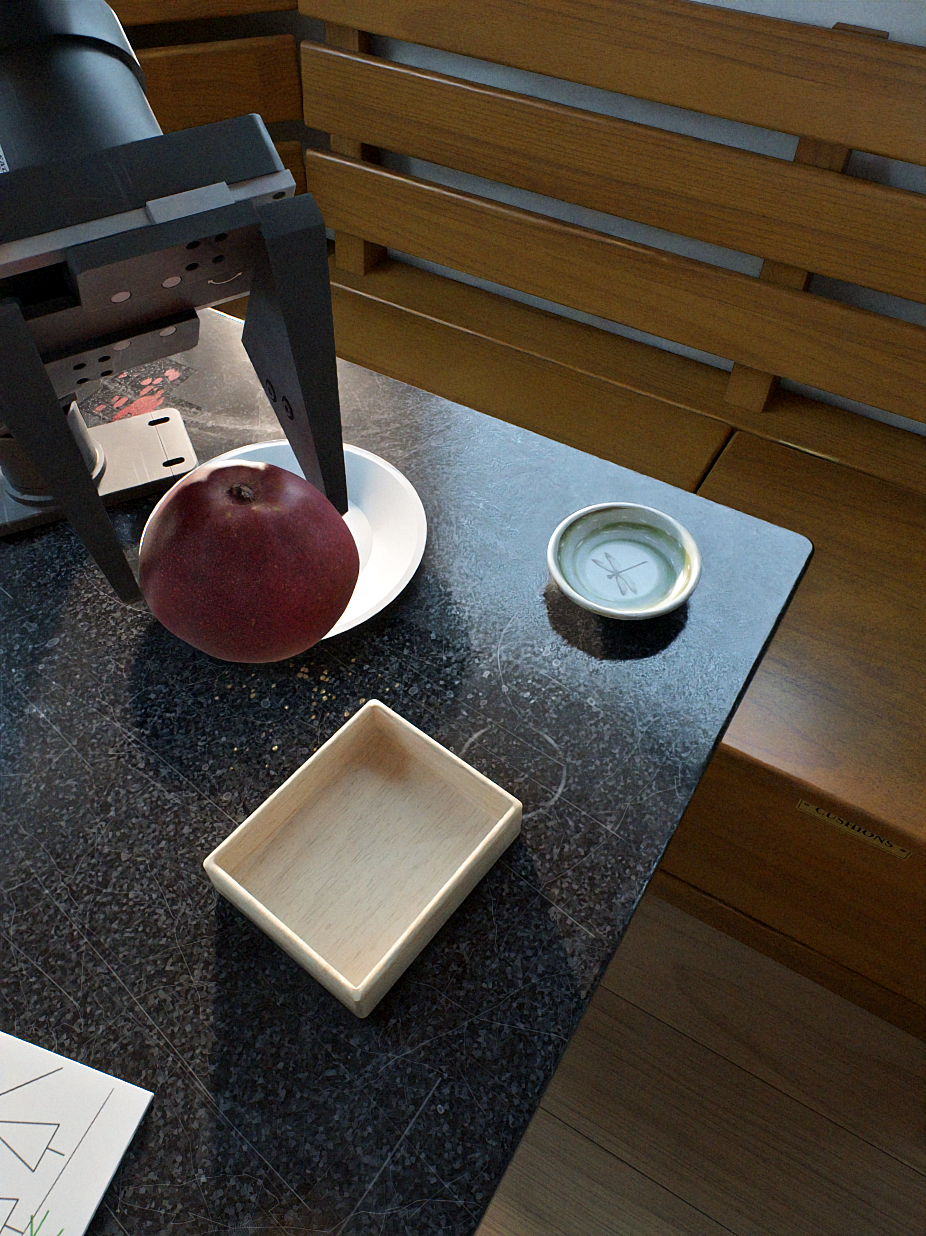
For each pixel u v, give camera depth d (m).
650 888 1.236
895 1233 1.017
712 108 0.943
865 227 0.935
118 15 1.089
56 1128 0.412
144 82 0.291
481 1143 0.409
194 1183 0.401
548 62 0.999
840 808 0.820
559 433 1.118
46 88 0.257
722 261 1.107
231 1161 0.406
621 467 0.673
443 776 0.512
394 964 0.433
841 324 1.001
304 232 0.271
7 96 0.257
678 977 1.185
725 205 0.991
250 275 0.297
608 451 1.097
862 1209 1.031
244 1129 0.413
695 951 1.205
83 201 0.252
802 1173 1.052
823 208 0.944
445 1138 0.411
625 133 1.001
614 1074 1.116
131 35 1.343
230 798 0.513
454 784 0.509
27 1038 0.438
